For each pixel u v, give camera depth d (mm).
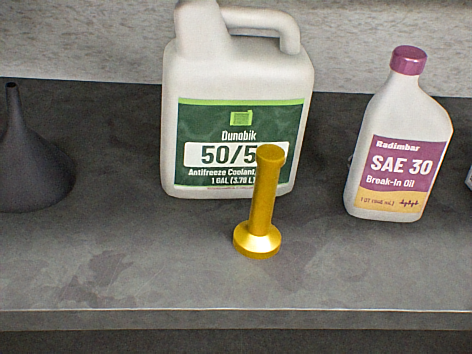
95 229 775
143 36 1071
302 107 772
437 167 787
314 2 1057
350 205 831
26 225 770
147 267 733
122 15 1045
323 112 1050
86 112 982
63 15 1038
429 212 864
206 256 756
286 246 783
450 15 1091
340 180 903
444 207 877
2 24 1041
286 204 848
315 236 803
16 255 730
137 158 899
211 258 754
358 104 1082
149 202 825
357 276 754
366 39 1107
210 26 708
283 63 743
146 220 797
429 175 789
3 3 1019
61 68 1097
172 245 765
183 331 994
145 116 989
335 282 742
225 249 769
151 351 960
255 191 725
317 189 881
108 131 946
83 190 832
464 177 939
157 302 693
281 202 851
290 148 806
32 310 671
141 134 948
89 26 1053
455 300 739
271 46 774
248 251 755
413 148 762
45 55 1079
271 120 771
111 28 1058
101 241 760
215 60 726
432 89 1181
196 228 794
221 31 718
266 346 987
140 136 944
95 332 978
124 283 710
